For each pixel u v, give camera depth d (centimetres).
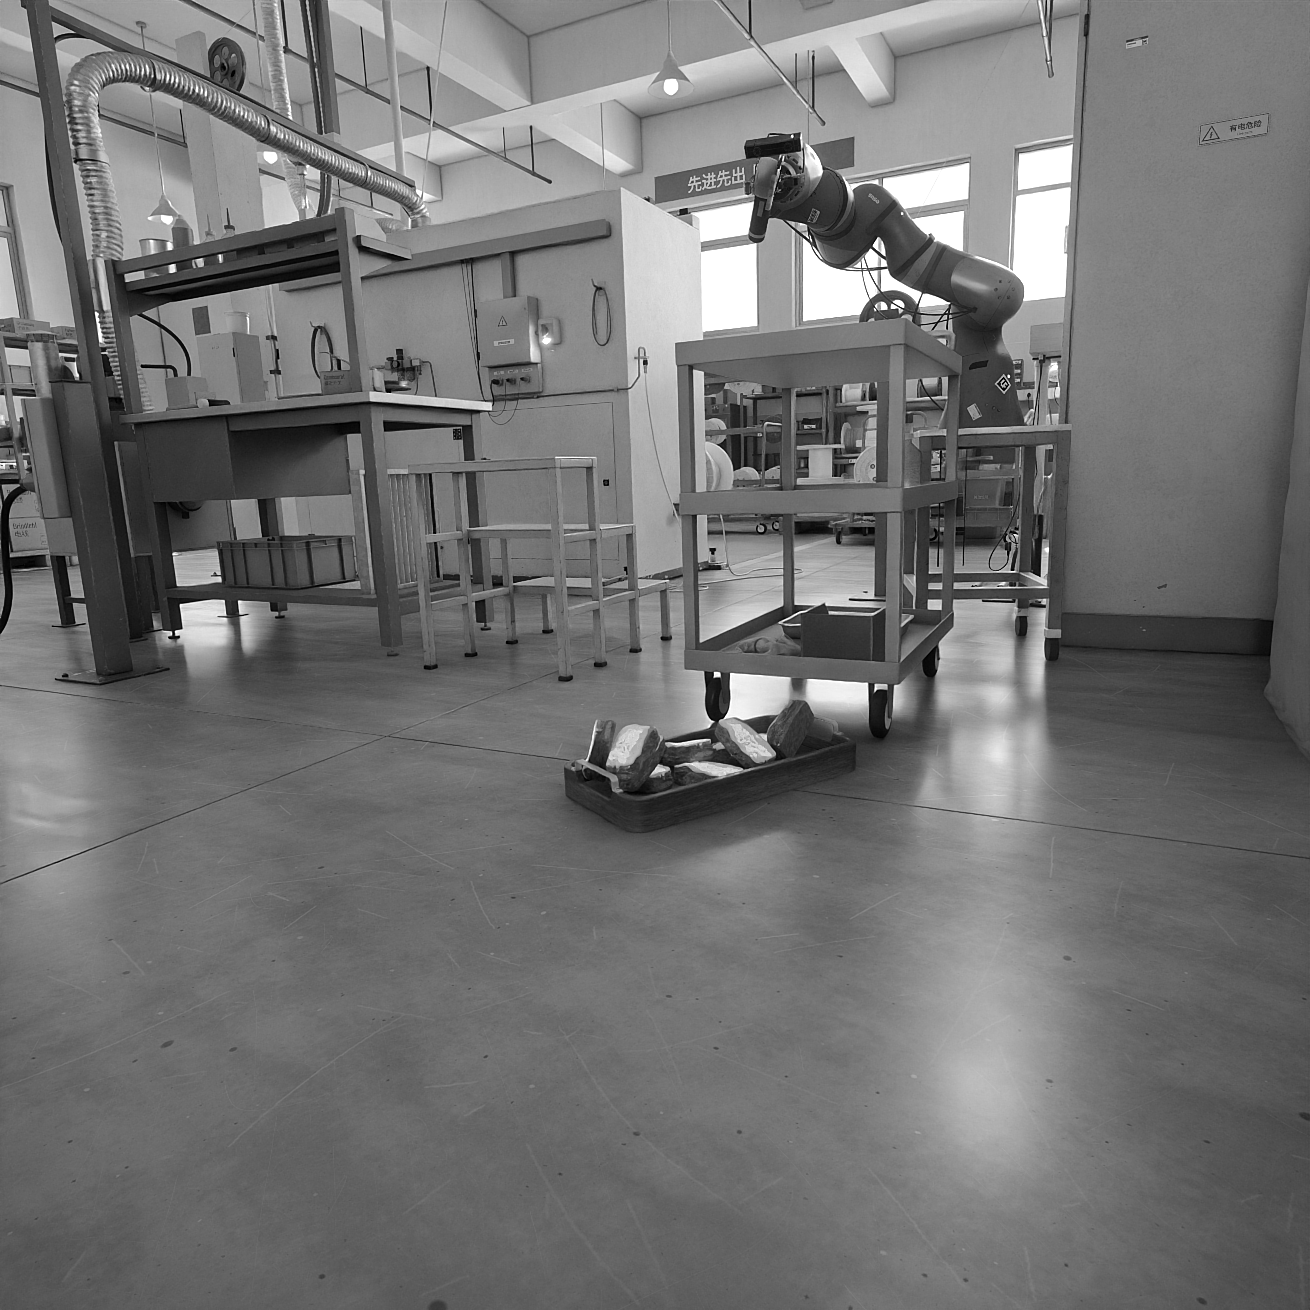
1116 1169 69.2
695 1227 65.2
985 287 237.5
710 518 798.1
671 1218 66.1
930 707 203.3
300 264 287.3
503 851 132.5
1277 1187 67.1
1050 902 111.5
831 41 752.8
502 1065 84.0
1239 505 238.6
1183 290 235.3
